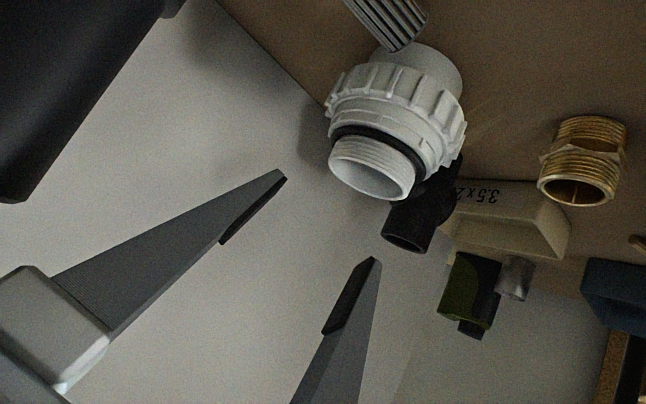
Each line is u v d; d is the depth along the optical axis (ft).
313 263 0.983
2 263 0.543
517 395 1.570
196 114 0.717
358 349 0.318
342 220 1.038
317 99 0.909
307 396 0.277
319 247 0.990
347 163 0.665
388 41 0.497
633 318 1.183
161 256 0.262
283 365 0.957
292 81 0.862
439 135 0.543
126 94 0.629
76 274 0.224
